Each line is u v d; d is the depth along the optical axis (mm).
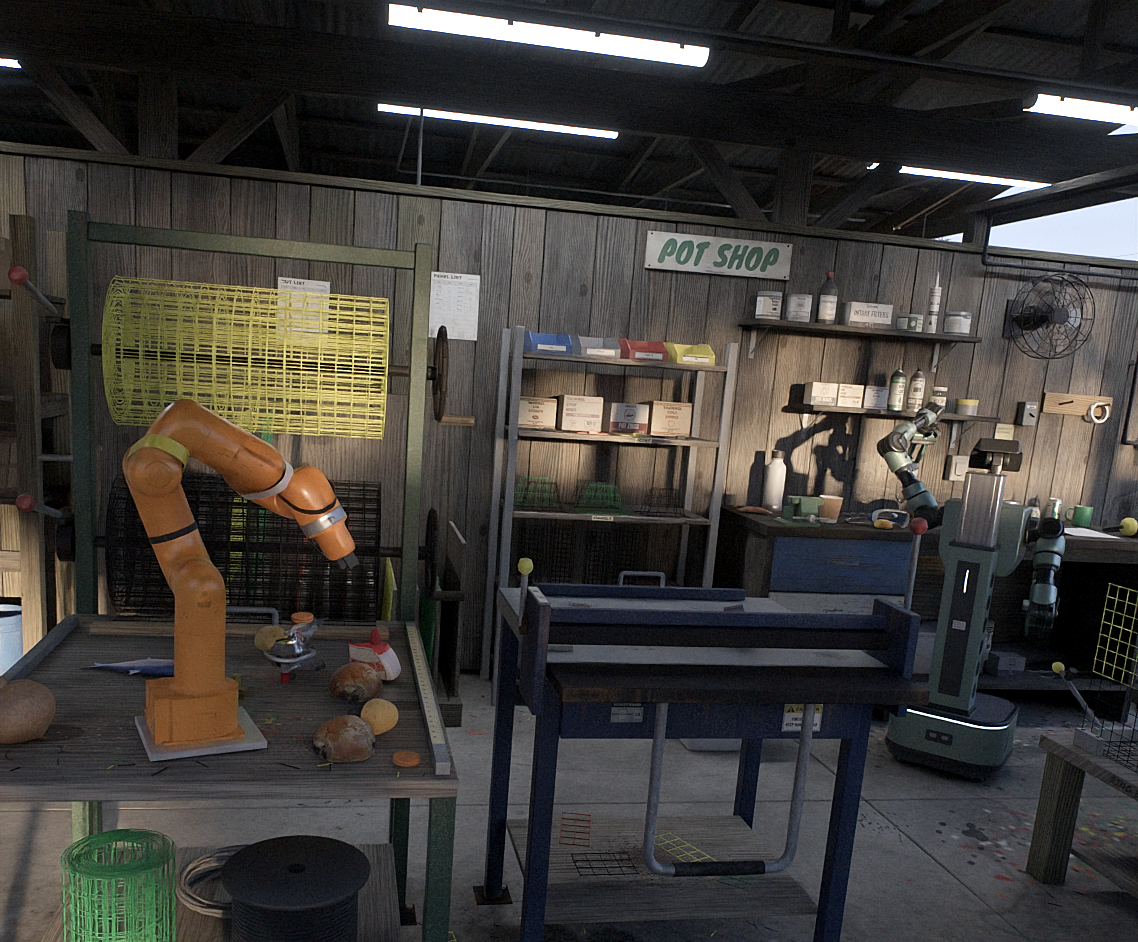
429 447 4473
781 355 4732
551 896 2345
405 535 2497
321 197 4224
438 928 1651
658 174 7081
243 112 4139
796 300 4510
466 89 4257
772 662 2169
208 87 7010
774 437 4811
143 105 4045
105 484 4306
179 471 1550
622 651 2171
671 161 7932
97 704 1800
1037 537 3822
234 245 2296
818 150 4581
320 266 4280
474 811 3319
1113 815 3662
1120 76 4546
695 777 3739
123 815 3115
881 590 4370
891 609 2208
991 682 4621
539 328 4502
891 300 4772
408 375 2432
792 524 4219
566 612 2072
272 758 1615
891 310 4588
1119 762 2903
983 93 6715
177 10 6045
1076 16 5764
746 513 4547
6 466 3848
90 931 1770
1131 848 3111
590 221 4444
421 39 6279
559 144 7754
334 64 4145
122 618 2374
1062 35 5974
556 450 4632
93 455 2350
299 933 1817
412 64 4199
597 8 3635
